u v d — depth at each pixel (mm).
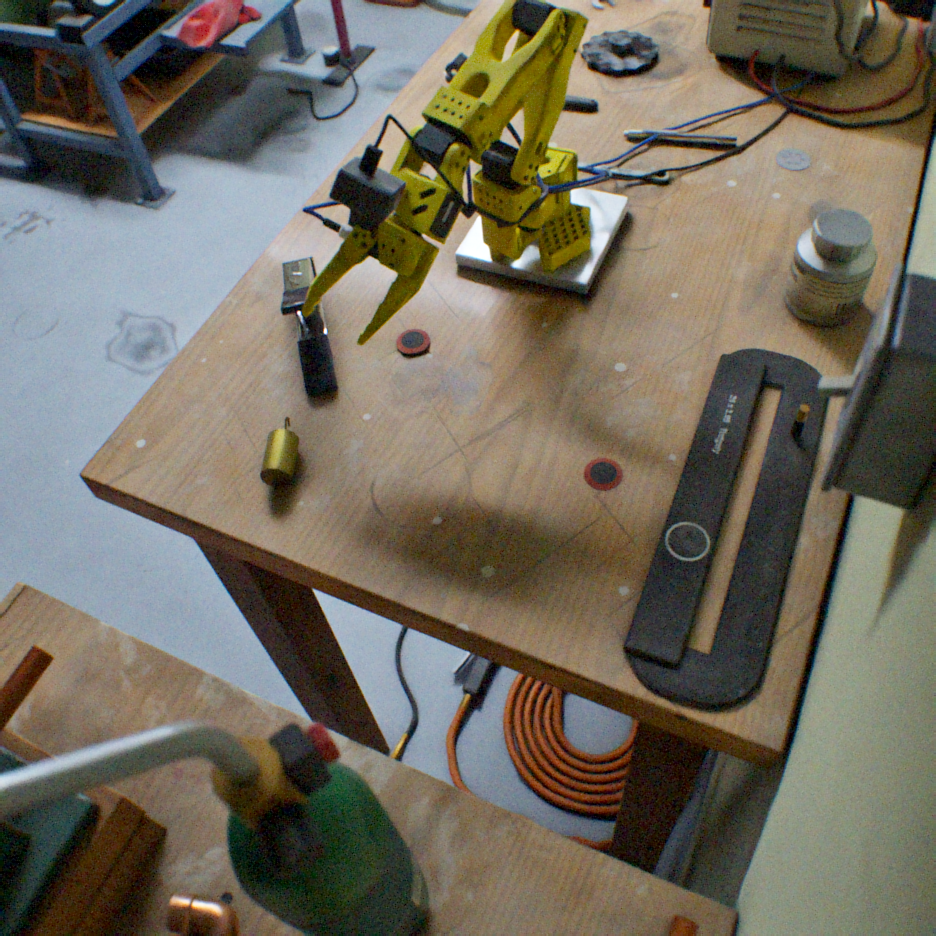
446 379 791
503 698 1546
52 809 522
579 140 986
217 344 844
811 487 690
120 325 2204
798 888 390
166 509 735
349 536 703
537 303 837
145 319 2208
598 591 655
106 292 2285
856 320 790
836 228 734
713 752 1455
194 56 2582
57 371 2129
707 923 534
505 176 744
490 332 820
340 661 1183
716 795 1146
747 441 722
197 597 1721
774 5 966
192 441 775
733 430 719
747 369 756
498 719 1525
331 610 1679
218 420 787
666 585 643
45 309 2270
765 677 604
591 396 765
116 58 2336
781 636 620
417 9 3033
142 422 794
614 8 1158
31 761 556
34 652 545
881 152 931
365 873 391
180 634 1676
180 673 667
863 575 513
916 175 904
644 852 1071
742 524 677
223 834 593
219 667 1629
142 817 567
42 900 504
